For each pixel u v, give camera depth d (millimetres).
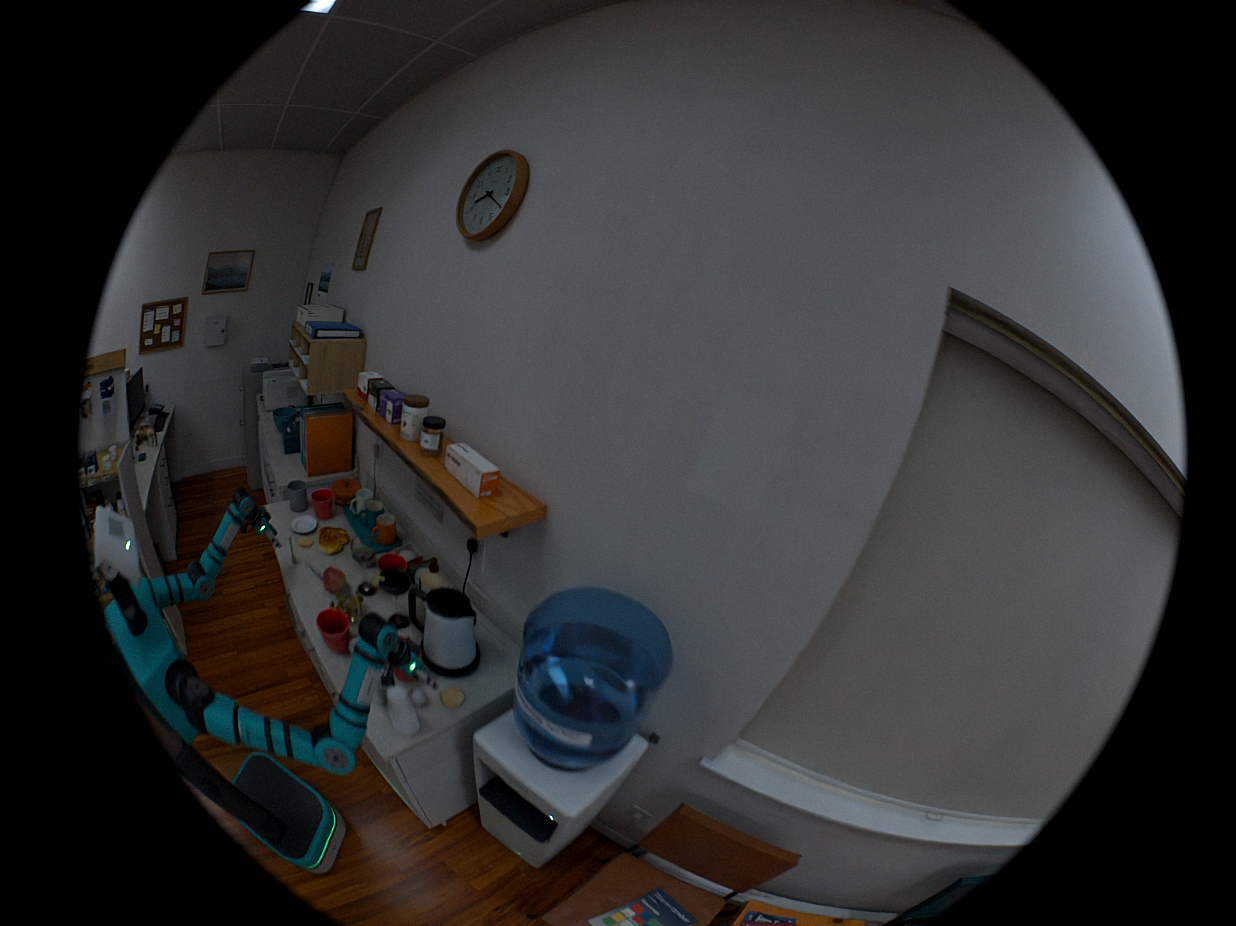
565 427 907
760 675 721
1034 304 355
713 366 706
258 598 1504
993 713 467
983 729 476
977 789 432
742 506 709
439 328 1153
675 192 687
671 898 606
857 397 577
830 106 472
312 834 439
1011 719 427
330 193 2213
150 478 861
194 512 1636
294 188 1886
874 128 441
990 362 487
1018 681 438
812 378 614
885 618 648
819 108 486
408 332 1276
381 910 337
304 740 395
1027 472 460
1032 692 403
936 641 581
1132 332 185
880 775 632
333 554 1143
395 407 1128
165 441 1511
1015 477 478
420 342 1228
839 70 425
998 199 340
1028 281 352
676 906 571
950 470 561
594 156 771
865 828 544
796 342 619
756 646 721
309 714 1100
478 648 1027
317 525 1235
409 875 599
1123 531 271
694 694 813
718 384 705
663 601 825
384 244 1399
